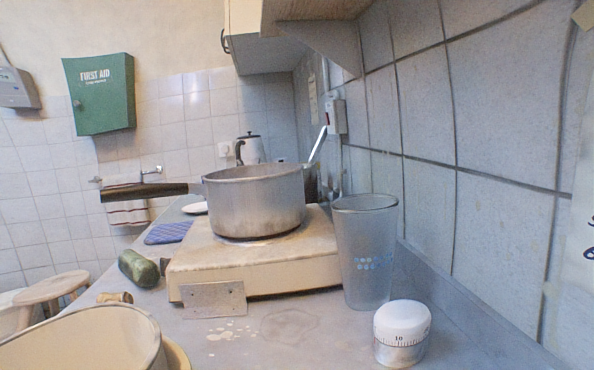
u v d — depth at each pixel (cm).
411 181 48.0
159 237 74.7
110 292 47.3
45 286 137.4
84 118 138.4
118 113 141.9
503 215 27.1
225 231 50.1
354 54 61.3
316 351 33.3
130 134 158.6
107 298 40.6
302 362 31.5
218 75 162.7
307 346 34.4
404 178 50.7
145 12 147.3
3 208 151.6
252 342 35.6
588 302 18.9
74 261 163.2
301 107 151.5
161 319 40.0
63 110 148.0
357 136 72.3
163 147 163.8
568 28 18.2
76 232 160.6
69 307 42.8
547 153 20.7
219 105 165.8
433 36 34.5
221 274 43.4
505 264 26.8
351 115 74.7
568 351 20.8
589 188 17.7
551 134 20.1
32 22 139.5
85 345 24.6
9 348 22.0
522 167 23.8
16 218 153.4
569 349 20.7
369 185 68.2
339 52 60.8
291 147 176.6
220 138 169.0
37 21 139.7
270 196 48.9
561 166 19.6
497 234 28.2
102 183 151.2
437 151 39.2
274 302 45.4
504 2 22.3
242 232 49.1
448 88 34.1
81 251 163.0
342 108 77.8
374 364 29.9
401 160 50.8
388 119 53.7
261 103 169.6
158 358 19.4
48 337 23.2
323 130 88.4
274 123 172.8
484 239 30.5
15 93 137.8
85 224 161.0
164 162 165.3
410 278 47.8
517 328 24.7
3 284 158.8
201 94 162.9
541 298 22.1
